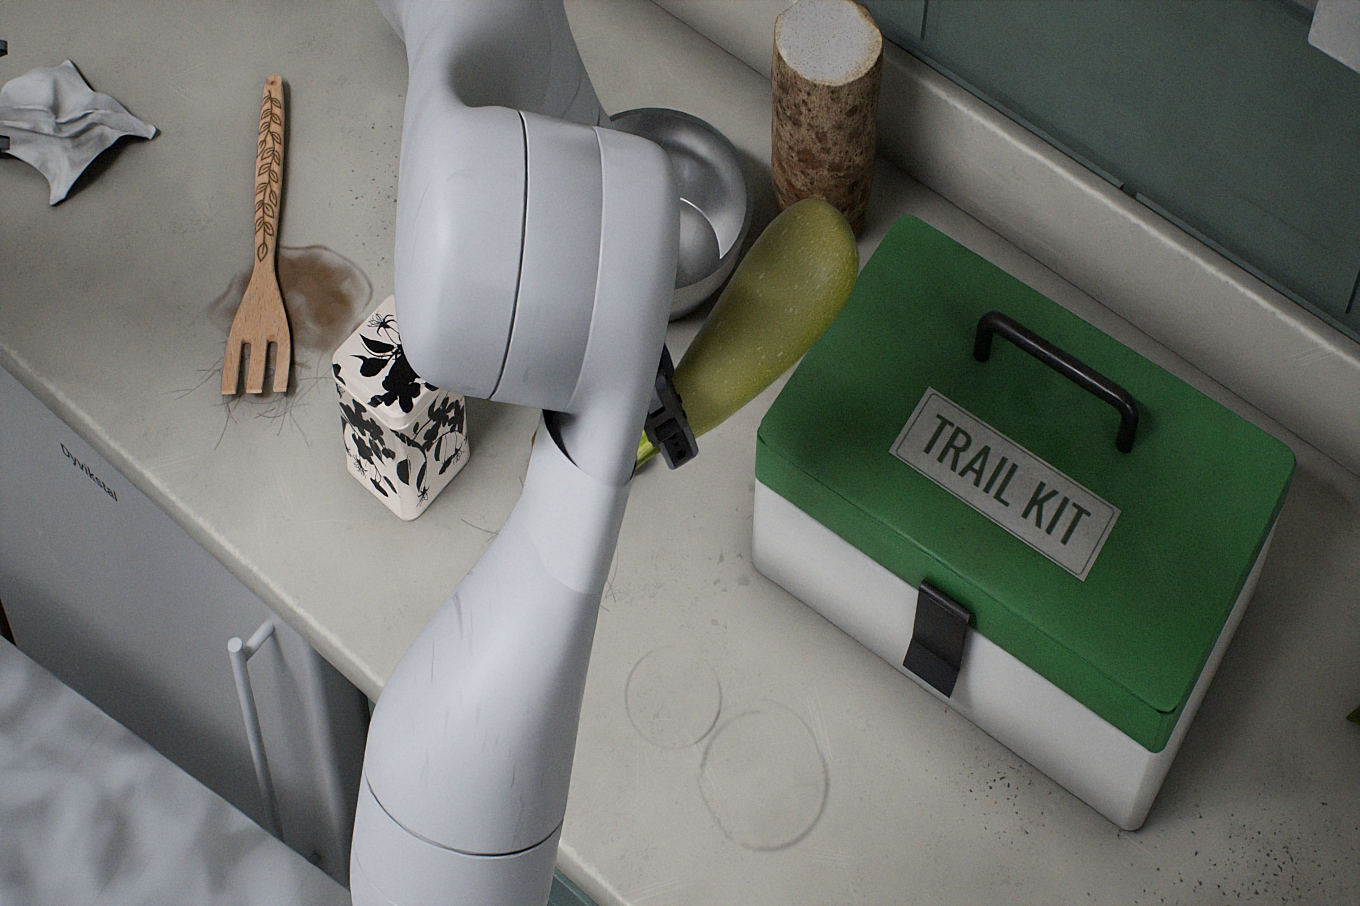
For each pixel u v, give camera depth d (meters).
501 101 0.890
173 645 1.852
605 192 0.768
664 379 1.193
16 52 1.836
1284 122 1.500
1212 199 1.584
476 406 1.633
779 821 1.444
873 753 1.473
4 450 1.883
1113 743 1.391
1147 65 1.558
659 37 1.855
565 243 0.759
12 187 1.751
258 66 1.830
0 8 1.865
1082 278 1.693
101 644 1.997
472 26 0.883
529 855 0.858
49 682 1.482
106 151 1.774
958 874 1.424
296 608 1.534
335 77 1.824
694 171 1.736
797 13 1.627
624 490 0.808
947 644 1.431
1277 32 1.463
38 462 1.836
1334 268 1.539
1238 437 1.457
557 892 1.595
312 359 1.657
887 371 1.485
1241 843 1.439
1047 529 1.413
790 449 1.447
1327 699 1.501
